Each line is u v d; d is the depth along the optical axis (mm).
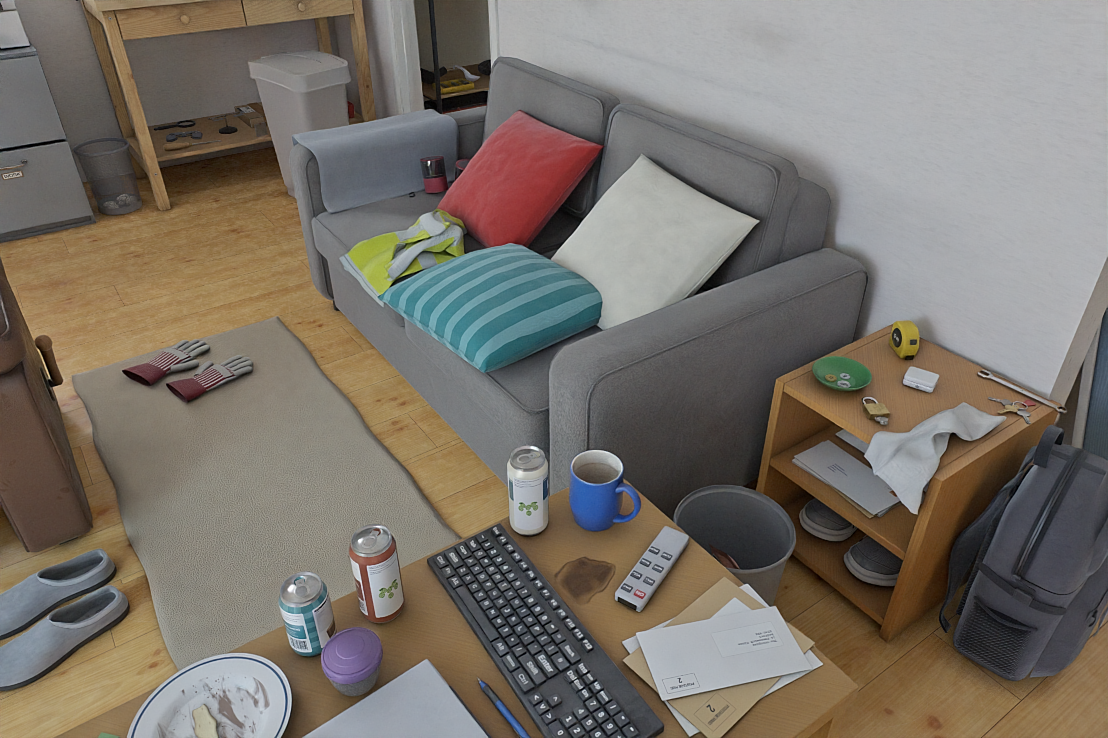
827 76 1875
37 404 1697
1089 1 1406
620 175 2180
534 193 2202
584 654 1136
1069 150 1505
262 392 2447
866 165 1864
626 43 2405
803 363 1853
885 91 1768
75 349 2659
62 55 3612
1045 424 1643
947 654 1682
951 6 1597
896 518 1665
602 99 2247
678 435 1696
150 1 3192
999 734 1538
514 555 1281
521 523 1322
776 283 1763
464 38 4657
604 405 1519
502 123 2608
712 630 1182
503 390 1755
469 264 1918
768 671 1125
